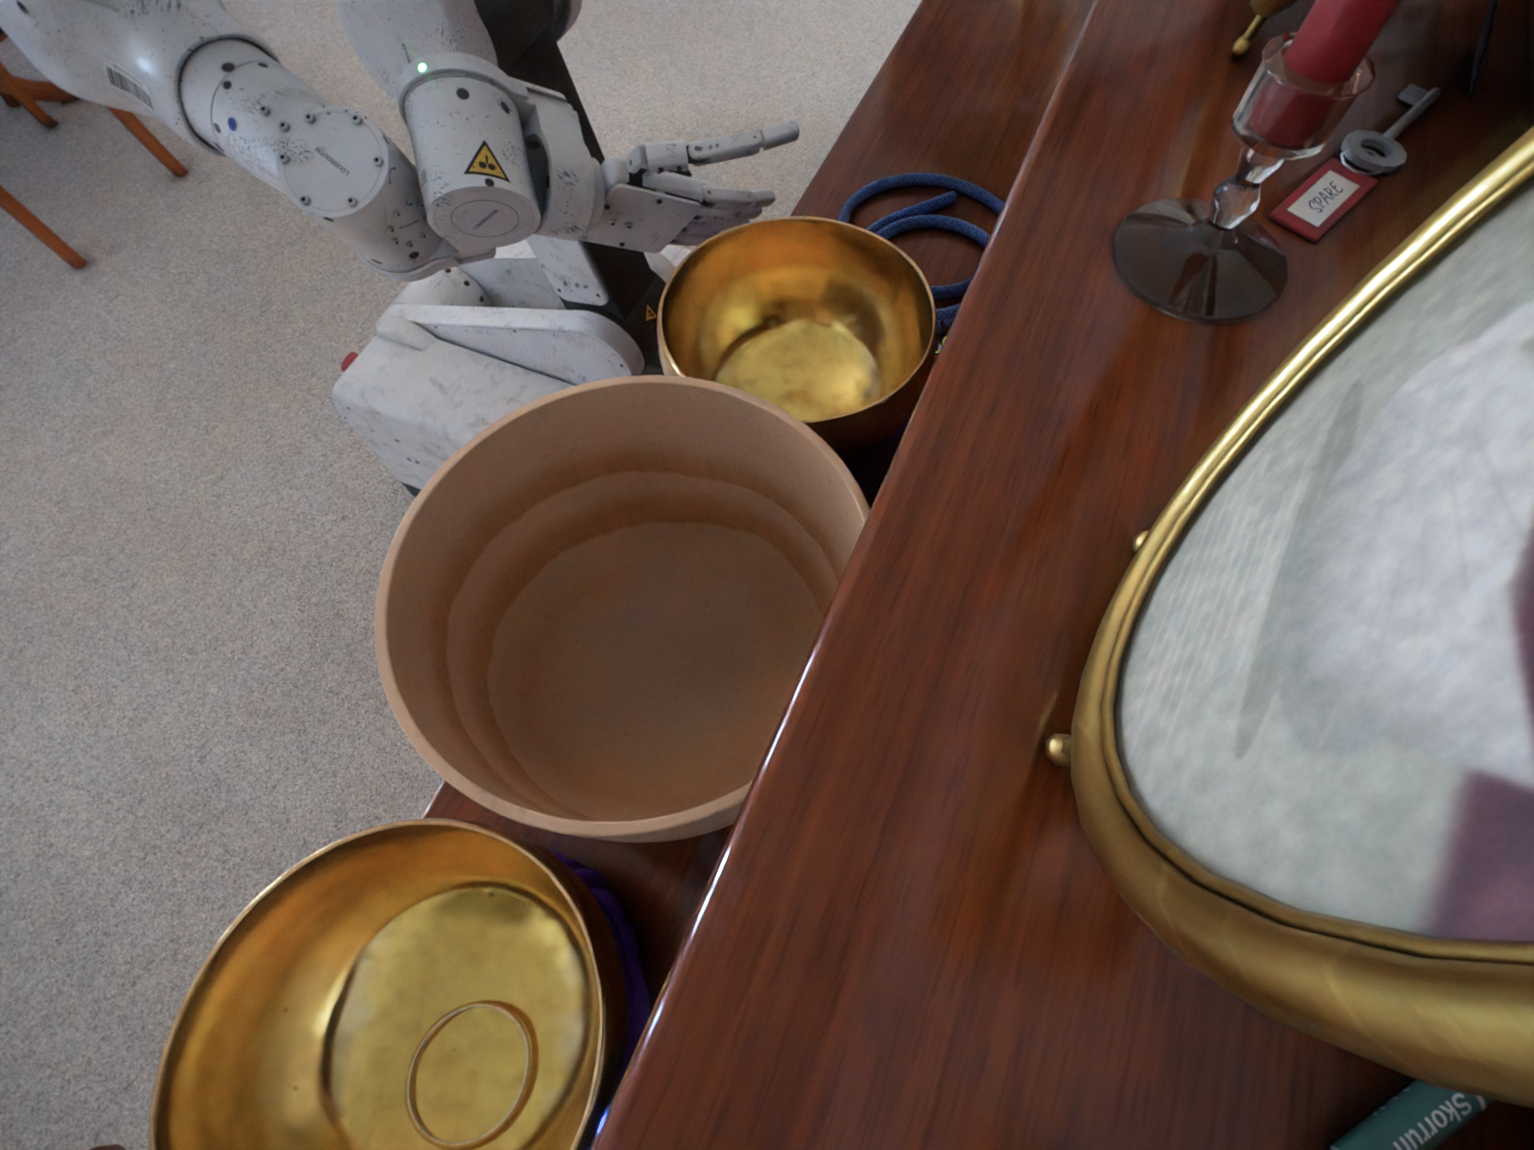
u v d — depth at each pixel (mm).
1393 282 170
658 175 572
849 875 194
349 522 1478
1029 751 208
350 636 1374
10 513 1483
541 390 1147
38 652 1357
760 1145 169
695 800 465
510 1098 413
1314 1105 173
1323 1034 86
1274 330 276
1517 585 99
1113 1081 175
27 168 1925
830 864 195
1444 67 347
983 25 913
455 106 480
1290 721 124
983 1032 179
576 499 480
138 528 1470
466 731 392
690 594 544
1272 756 123
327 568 1434
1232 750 134
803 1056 177
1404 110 333
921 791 203
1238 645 151
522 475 436
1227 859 119
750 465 460
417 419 1129
